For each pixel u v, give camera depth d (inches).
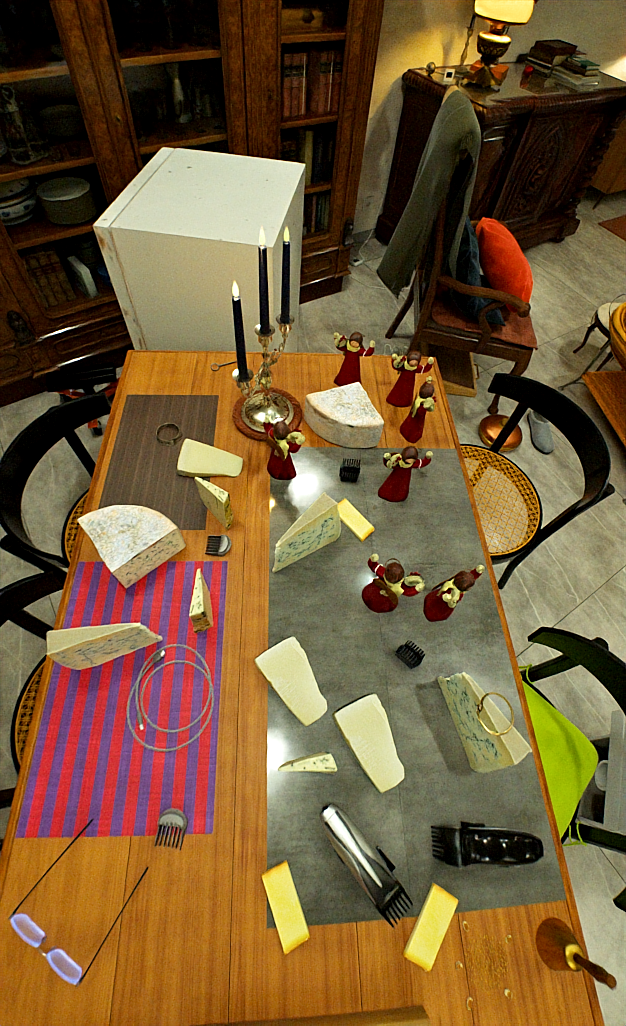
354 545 36.75
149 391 44.40
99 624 31.89
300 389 45.94
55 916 23.15
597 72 100.42
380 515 38.46
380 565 30.98
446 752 29.00
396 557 36.43
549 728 39.81
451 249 61.37
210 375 46.15
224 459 39.87
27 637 58.68
